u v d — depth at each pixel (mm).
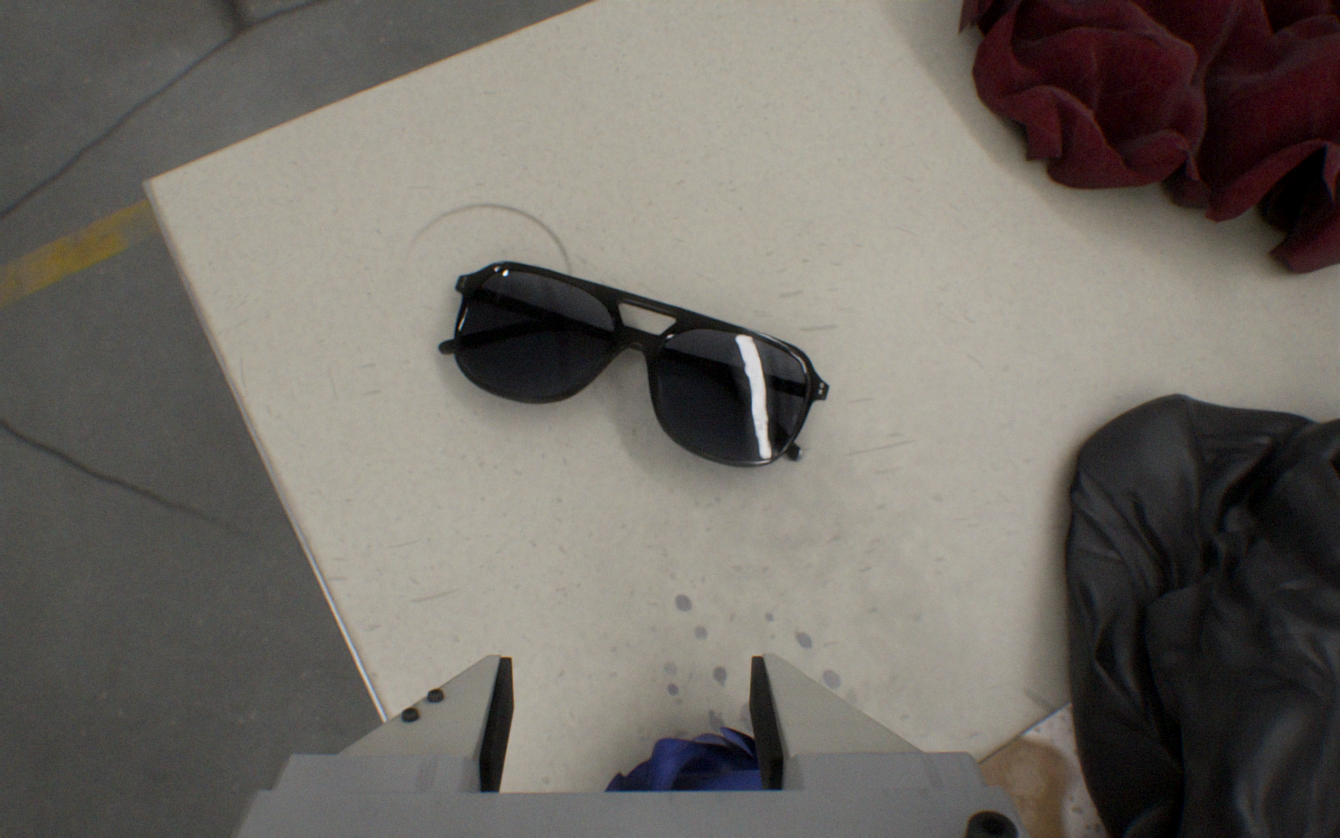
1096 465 364
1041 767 335
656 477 356
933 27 428
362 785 135
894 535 358
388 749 147
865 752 147
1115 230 405
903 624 348
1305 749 274
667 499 354
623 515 351
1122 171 384
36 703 1112
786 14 423
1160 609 328
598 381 366
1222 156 388
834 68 417
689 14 419
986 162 409
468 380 361
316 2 1433
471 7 1452
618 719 330
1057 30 393
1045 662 349
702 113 404
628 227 386
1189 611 324
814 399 354
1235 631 297
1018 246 399
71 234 1291
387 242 375
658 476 357
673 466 358
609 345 349
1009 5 393
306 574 1188
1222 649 296
